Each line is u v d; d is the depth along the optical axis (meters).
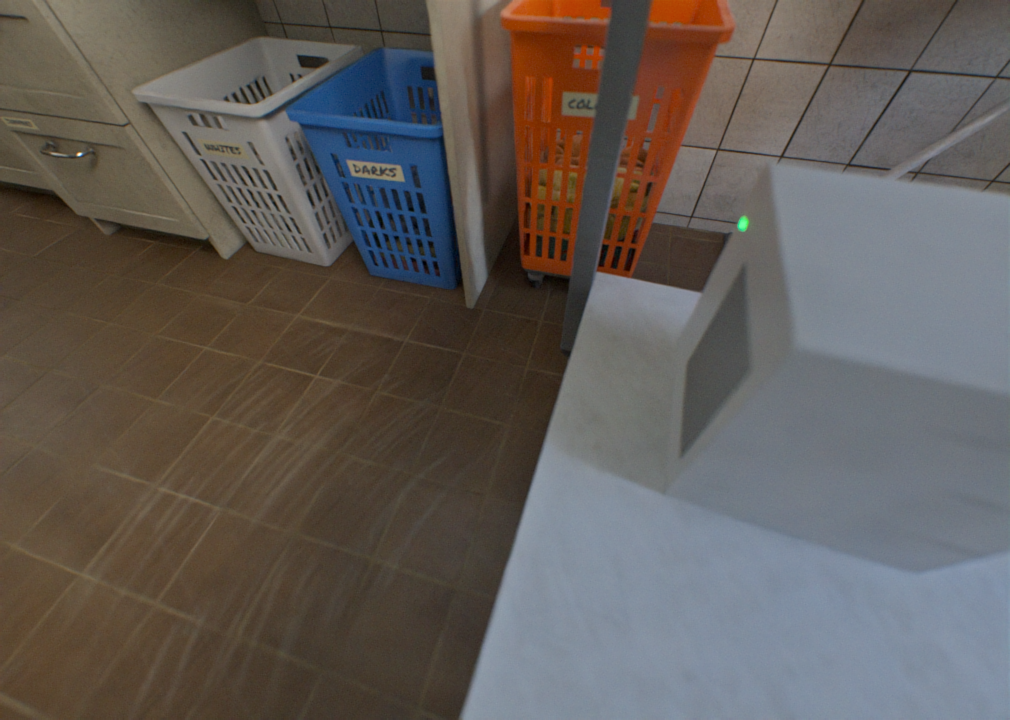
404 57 1.032
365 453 0.803
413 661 0.596
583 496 0.515
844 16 0.825
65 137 0.957
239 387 0.906
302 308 1.059
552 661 0.410
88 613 0.637
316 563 0.679
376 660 0.597
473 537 0.704
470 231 0.904
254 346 0.979
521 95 0.694
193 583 0.662
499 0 0.784
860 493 0.376
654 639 0.421
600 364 0.646
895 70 0.866
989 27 0.783
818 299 0.301
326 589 0.655
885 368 0.265
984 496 0.325
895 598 0.442
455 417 0.852
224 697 0.572
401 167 0.825
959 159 0.949
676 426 0.535
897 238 0.347
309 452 0.805
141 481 0.772
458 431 0.831
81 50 0.787
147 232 1.278
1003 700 0.389
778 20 0.857
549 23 0.594
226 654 0.603
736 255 0.462
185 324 1.026
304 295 1.090
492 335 0.995
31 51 0.806
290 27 1.141
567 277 1.013
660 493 0.516
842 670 0.404
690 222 1.250
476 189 0.884
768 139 1.026
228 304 1.071
